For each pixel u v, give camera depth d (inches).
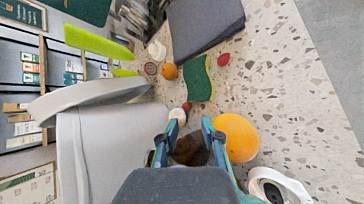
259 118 6.15
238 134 4.48
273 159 5.82
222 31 6.40
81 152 5.11
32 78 42.98
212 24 6.96
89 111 6.60
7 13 47.15
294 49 5.05
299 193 4.13
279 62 5.44
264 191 5.07
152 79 13.88
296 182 4.64
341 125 4.28
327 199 4.63
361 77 20.97
